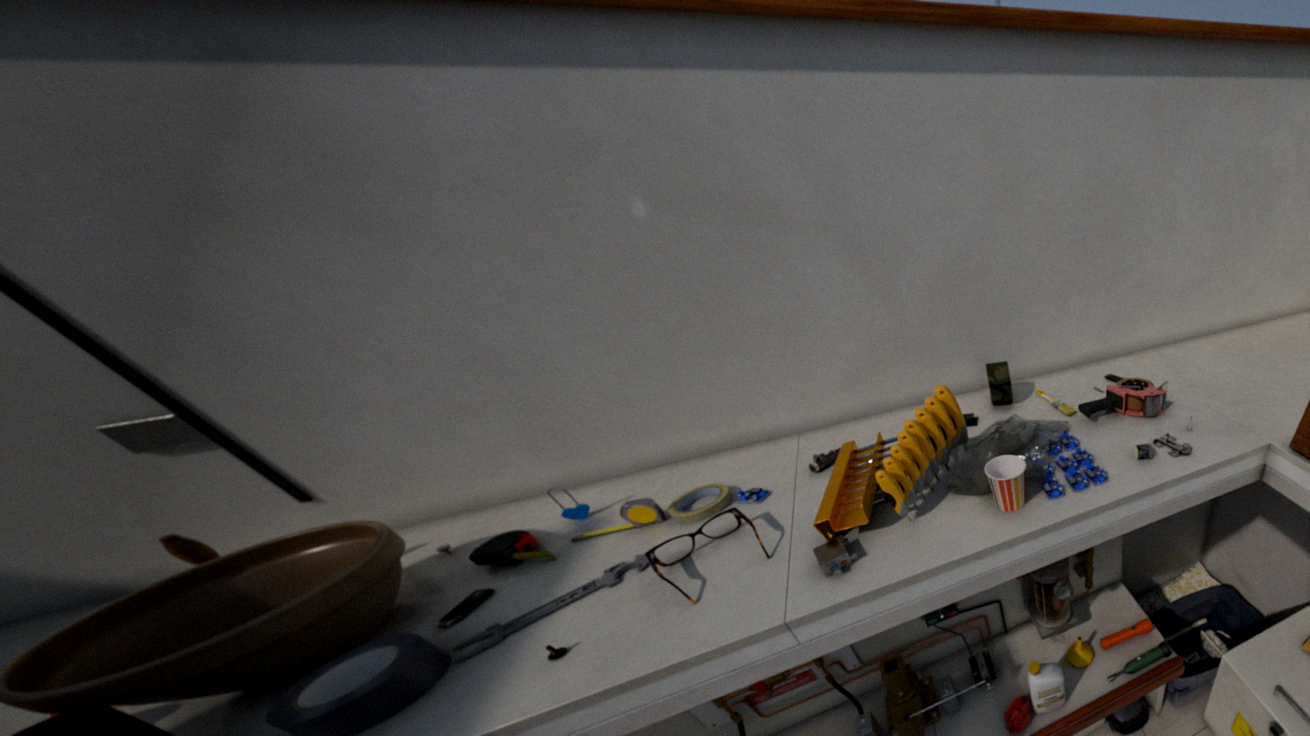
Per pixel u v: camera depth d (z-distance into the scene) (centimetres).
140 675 48.2
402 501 84.9
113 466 68.2
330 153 62.7
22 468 64.7
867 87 83.9
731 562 74.1
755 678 66.4
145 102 55.2
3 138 52.7
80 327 61.0
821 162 86.5
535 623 65.7
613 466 97.2
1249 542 189.3
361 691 52.8
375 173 65.1
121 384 64.8
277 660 56.1
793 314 97.5
